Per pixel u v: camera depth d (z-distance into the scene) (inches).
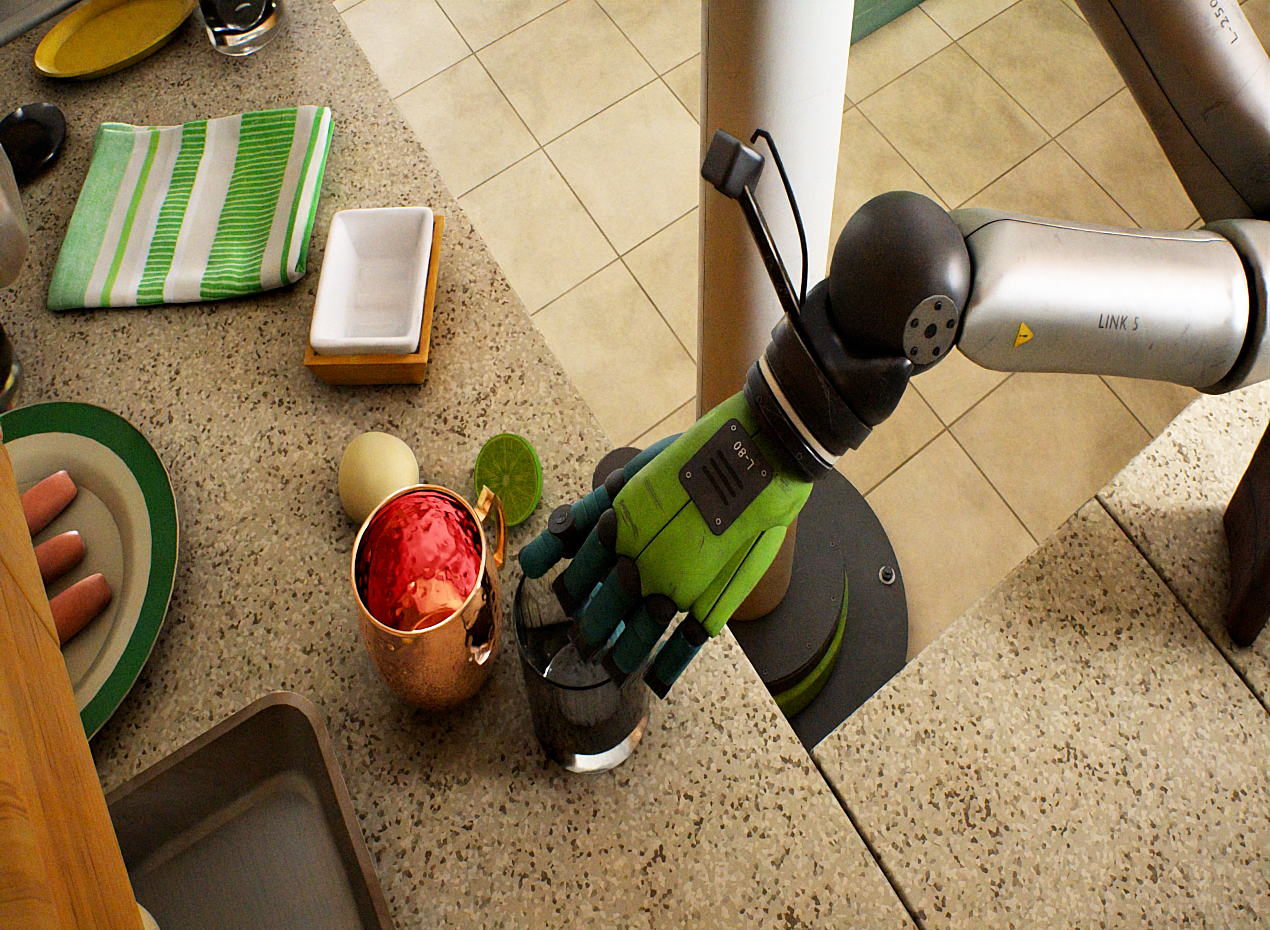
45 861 7.11
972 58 97.12
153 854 28.31
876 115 93.97
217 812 28.79
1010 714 29.41
